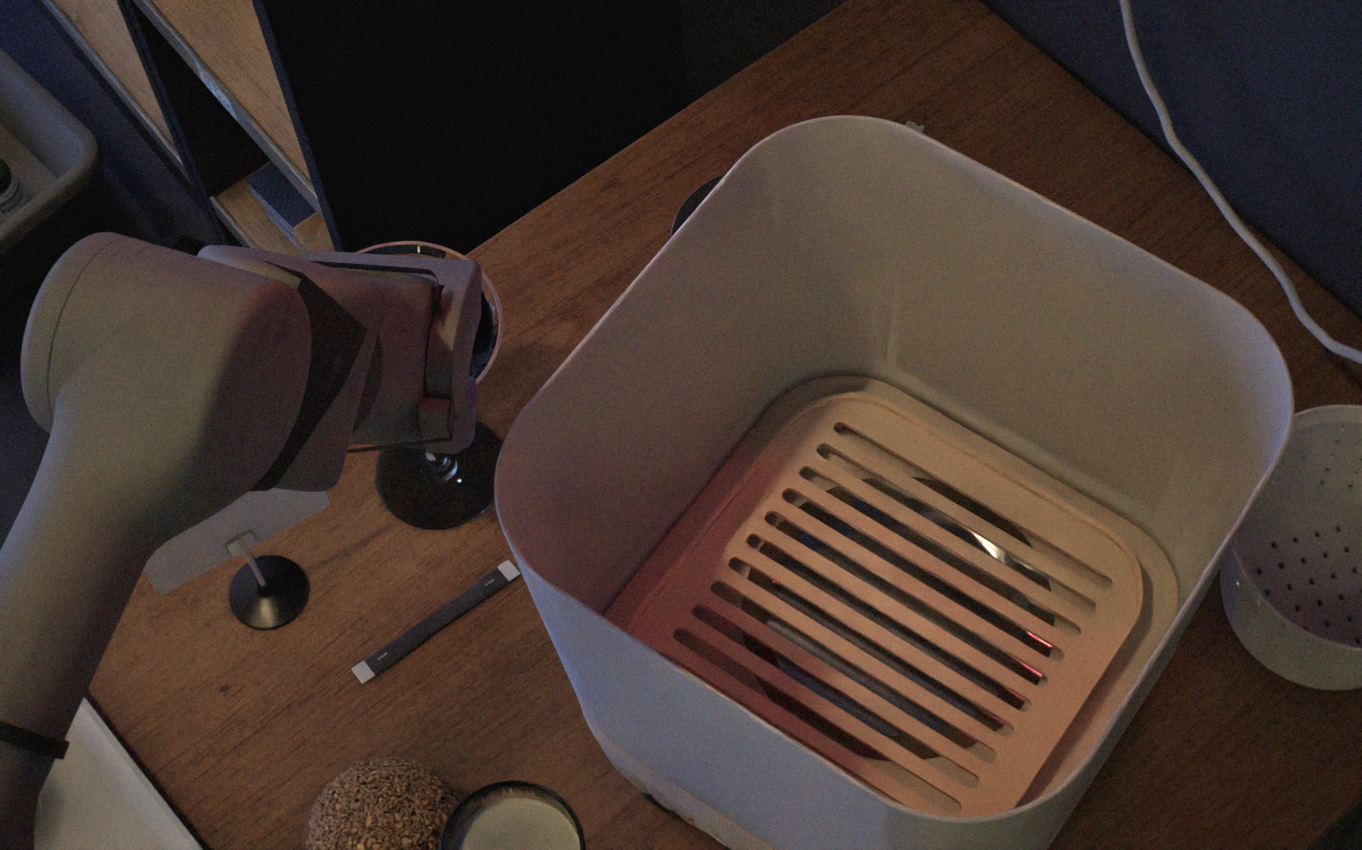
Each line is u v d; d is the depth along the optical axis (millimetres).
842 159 942
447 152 1705
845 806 780
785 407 1073
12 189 2392
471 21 1608
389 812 1003
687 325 941
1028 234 911
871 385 1077
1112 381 949
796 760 770
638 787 1024
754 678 989
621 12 1735
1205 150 1246
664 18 1783
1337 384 1173
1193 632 1093
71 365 561
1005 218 914
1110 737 811
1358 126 1102
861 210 971
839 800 778
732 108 1317
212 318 555
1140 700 939
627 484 967
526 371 1215
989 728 951
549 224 1274
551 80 1735
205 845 1060
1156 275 873
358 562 1151
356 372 648
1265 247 1231
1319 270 1215
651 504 1004
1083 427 992
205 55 1775
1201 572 957
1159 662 844
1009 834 762
